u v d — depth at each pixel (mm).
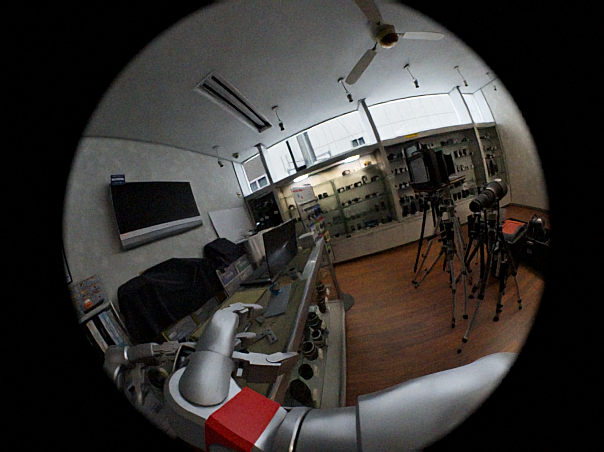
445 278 1166
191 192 1405
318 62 938
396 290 1384
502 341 312
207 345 100
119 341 319
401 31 486
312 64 953
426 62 838
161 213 1021
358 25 508
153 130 868
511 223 622
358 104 1834
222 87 939
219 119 1292
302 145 3917
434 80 1168
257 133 1915
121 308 499
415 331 856
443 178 749
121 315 509
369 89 1492
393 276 1625
